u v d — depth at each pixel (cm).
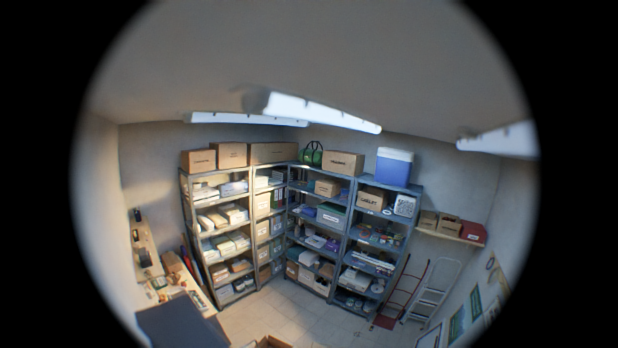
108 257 33.8
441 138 127.4
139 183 131.8
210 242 196.5
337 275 213.4
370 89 38.0
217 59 22.8
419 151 172.7
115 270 36.0
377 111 69.1
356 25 13.1
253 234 221.5
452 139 108.4
